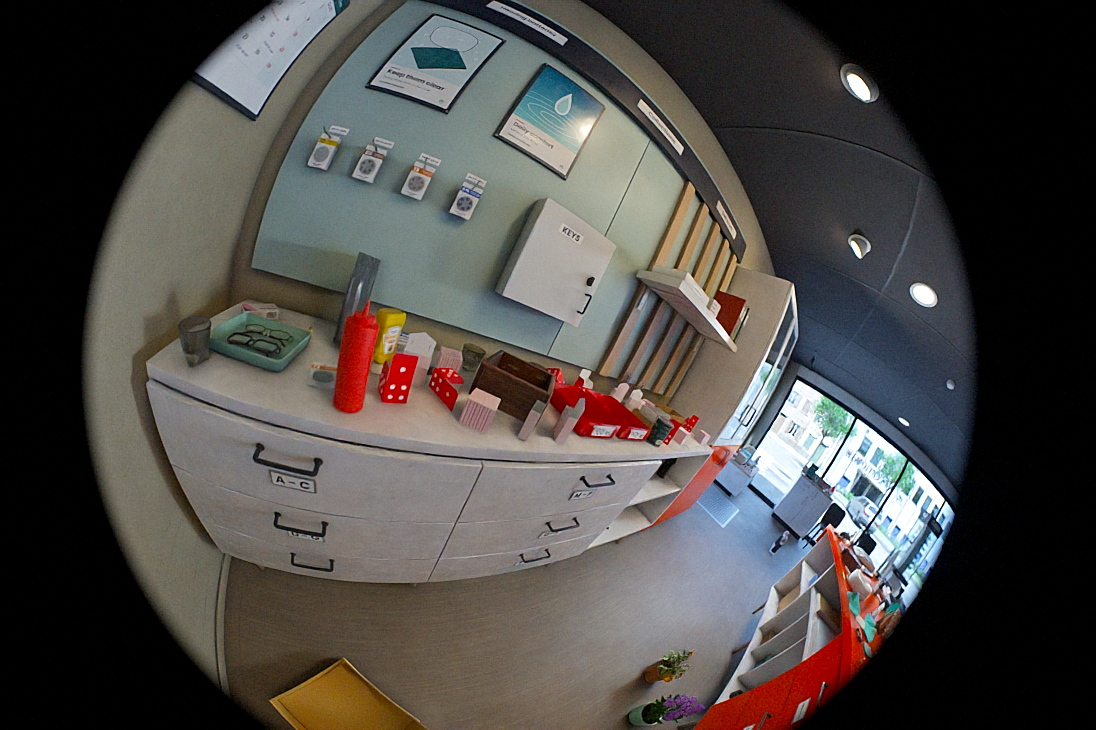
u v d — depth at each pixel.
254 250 0.410
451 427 0.481
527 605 0.873
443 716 0.279
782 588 0.851
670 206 0.888
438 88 0.414
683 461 1.328
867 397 1.682
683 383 1.532
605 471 0.667
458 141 0.529
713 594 1.119
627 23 0.357
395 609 0.627
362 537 0.428
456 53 0.359
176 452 0.158
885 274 0.486
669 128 0.679
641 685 0.504
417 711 0.266
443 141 0.514
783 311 1.025
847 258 0.745
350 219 0.517
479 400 0.504
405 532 0.470
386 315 0.467
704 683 0.444
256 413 0.256
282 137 0.306
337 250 0.538
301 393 0.338
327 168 0.419
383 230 0.572
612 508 0.838
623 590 1.089
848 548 0.467
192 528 0.199
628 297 1.013
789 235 1.093
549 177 0.675
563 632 0.774
